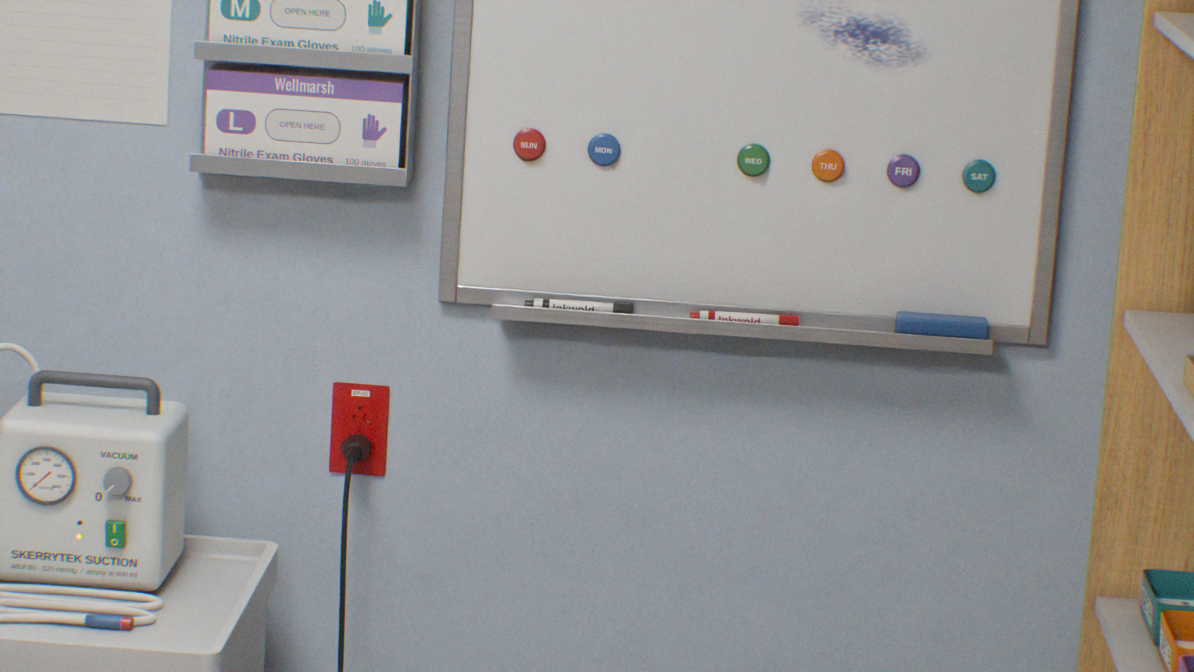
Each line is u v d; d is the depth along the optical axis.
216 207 3.825
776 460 3.853
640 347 3.834
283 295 3.843
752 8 3.731
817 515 3.865
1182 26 3.467
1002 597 3.874
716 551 3.880
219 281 3.844
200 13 3.779
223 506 3.901
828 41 3.734
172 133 3.810
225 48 3.708
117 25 3.785
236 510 3.901
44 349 3.872
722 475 3.861
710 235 3.788
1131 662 3.520
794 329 3.739
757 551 3.878
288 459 3.884
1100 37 3.730
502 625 3.913
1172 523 3.754
